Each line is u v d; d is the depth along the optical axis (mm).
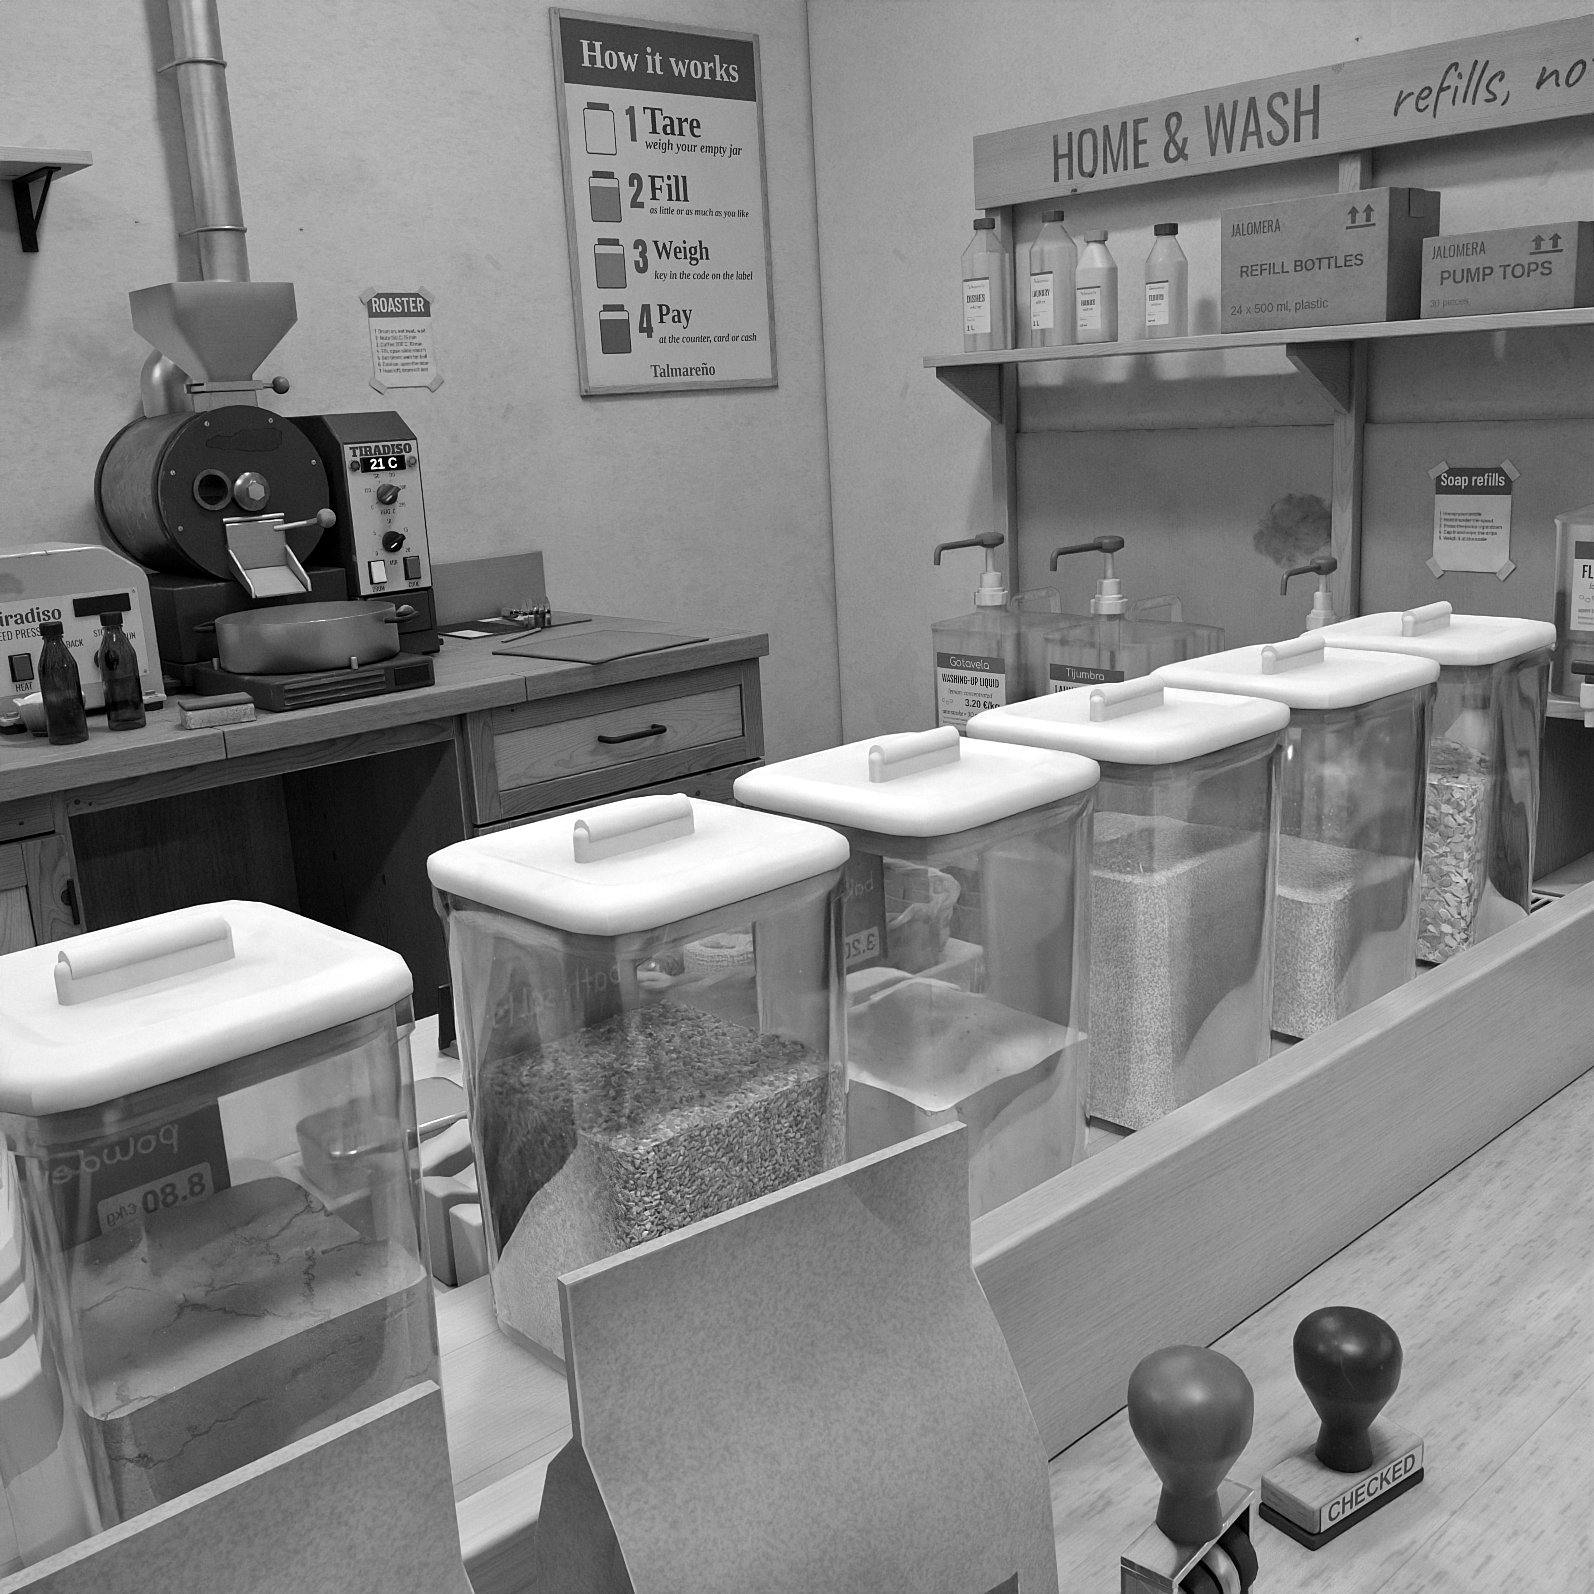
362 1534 280
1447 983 718
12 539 2648
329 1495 275
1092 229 3157
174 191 2742
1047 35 3144
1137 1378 433
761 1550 333
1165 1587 424
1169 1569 426
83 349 2680
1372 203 2499
